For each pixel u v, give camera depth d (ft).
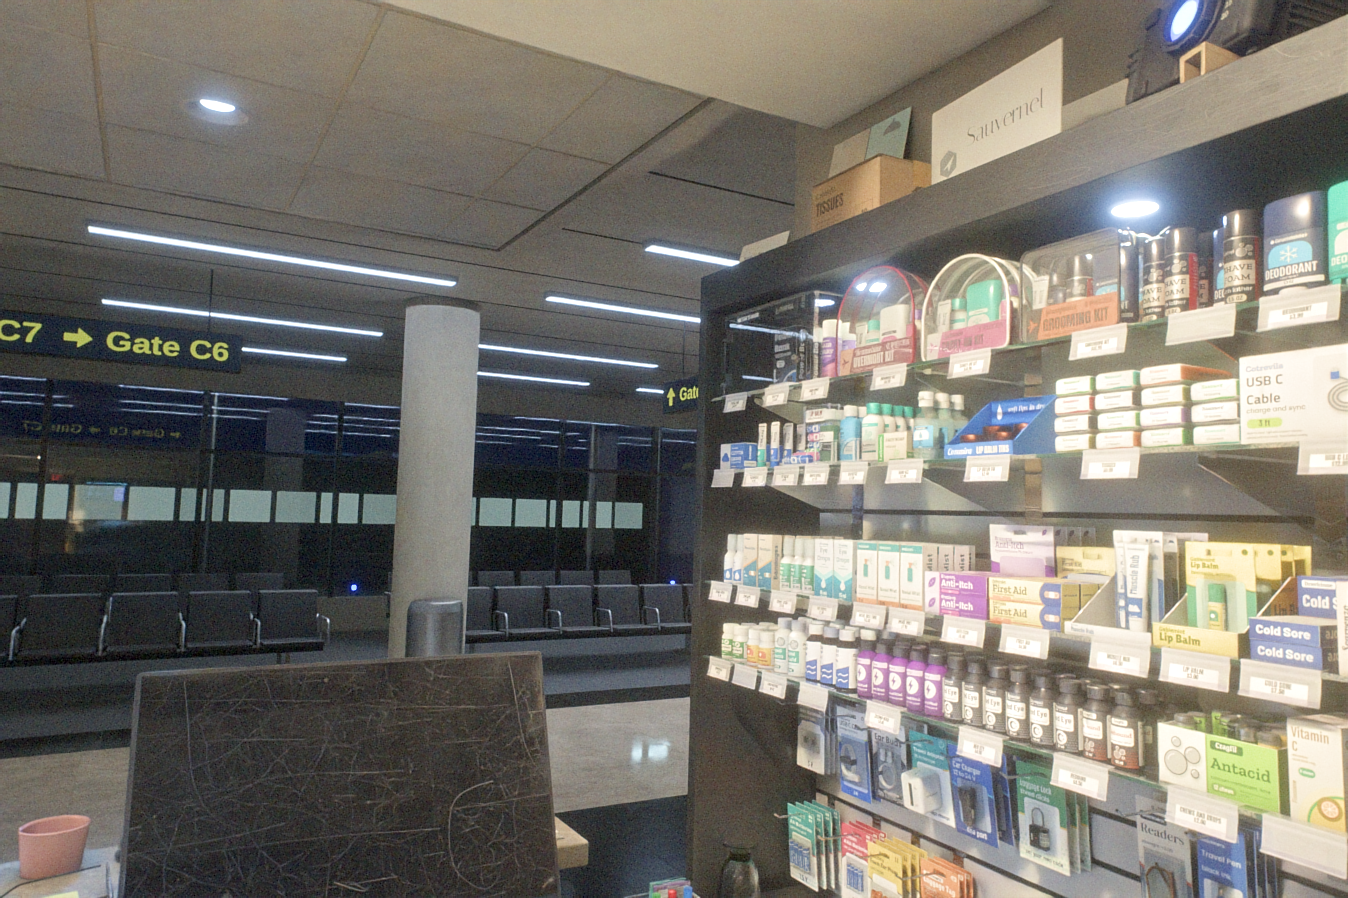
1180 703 3.951
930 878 5.581
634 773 20.121
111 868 4.896
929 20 5.709
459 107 9.317
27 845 4.749
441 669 4.565
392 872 4.128
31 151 10.963
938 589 4.618
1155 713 3.794
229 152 10.736
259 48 8.279
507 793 4.486
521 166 10.842
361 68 8.573
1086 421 3.954
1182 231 3.678
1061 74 4.689
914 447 4.828
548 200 11.990
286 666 4.252
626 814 17.392
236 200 12.417
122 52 8.467
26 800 17.640
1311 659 3.166
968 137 5.287
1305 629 3.185
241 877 3.867
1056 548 4.704
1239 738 3.391
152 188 12.071
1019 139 4.921
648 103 9.090
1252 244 3.444
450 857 4.261
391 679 4.438
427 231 13.497
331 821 4.094
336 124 9.839
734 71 6.407
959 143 5.354
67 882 4.717
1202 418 3.526
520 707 4.676
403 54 8.281
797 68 6.343
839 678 5.228
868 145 6.800
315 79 8.828
